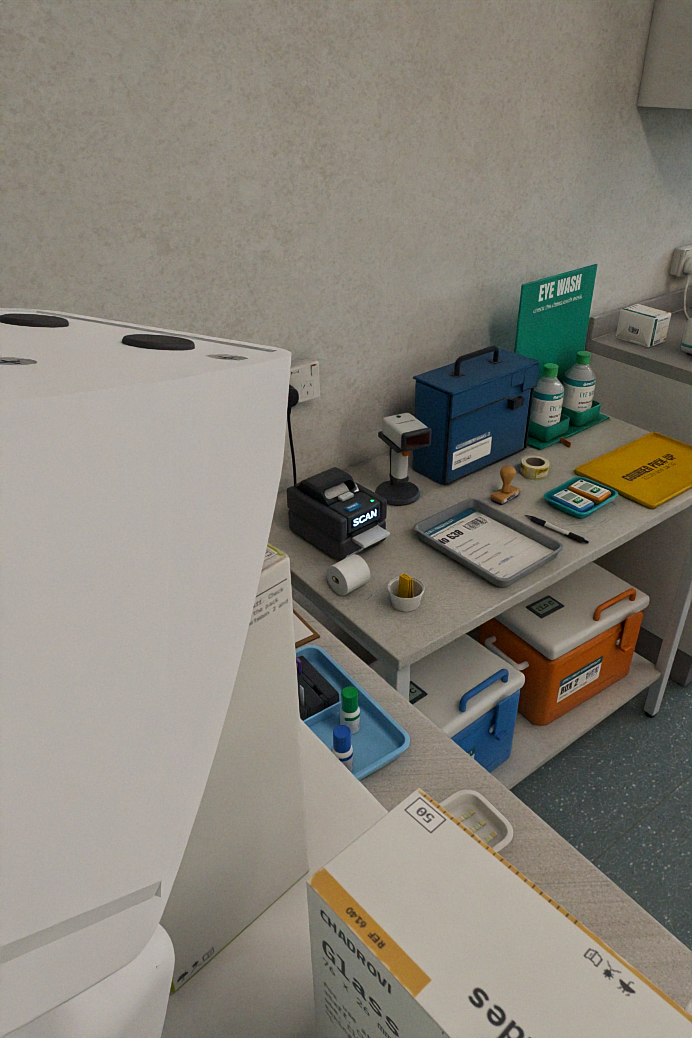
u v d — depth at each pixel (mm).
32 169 1065
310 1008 209
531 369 1624
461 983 134
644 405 1967
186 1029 205
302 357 1492
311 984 215
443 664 1662
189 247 1254
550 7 1500
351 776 275
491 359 1639
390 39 1317
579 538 1425
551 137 1651
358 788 271
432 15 1347
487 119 1522
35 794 90
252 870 217
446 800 786
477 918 144
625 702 1925
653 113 1823
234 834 203
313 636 1027
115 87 1086
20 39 993
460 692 1590
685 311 2184
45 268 1131
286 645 189
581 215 1820
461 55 1420
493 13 1424
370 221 1453
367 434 1692
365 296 1523
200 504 108
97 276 1183
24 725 86
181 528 104
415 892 148
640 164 1874
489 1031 127
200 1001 211
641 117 1803
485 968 136
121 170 1138
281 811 217
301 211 1353
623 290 2056
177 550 104
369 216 1447
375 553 1406
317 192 1357
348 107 1323
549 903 146
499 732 1632
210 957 219
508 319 1818
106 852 105
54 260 1134
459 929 142
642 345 1984
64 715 91
